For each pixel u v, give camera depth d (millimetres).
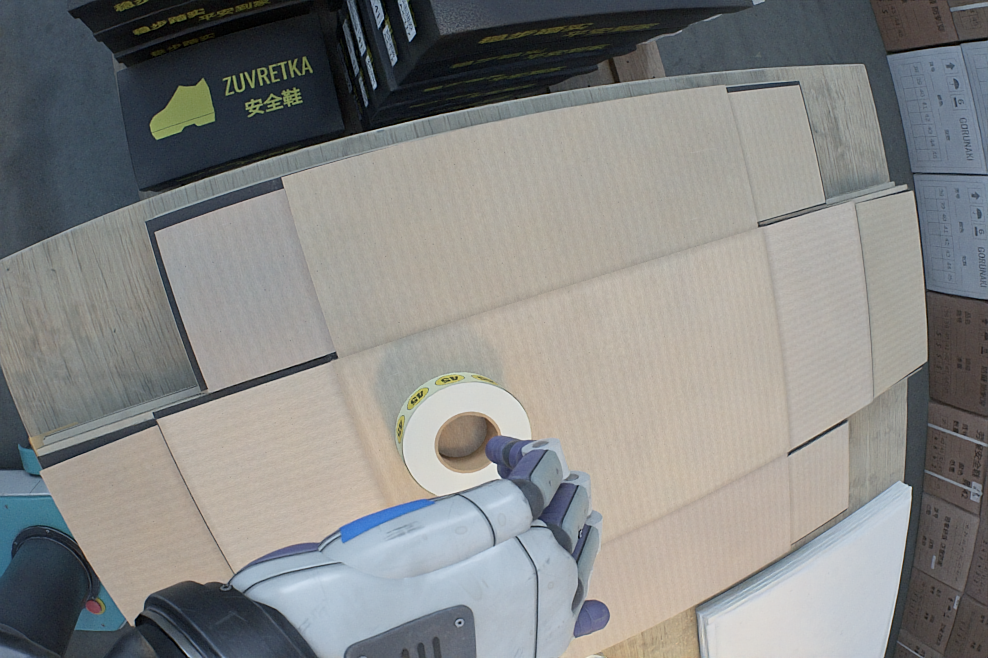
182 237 328
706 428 469
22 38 851
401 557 160
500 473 267
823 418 515
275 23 814
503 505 178
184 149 810
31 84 886
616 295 423
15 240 939
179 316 337
